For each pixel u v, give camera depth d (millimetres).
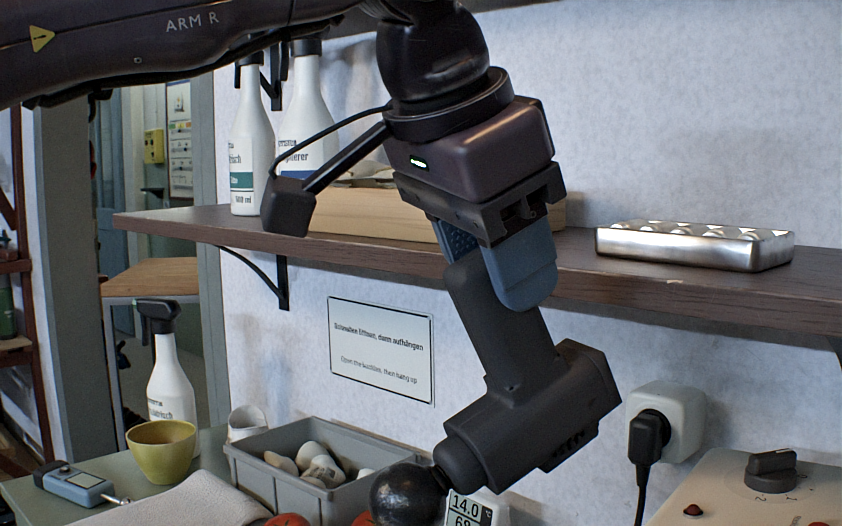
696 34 644
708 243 489
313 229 752
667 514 408
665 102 676
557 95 759
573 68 742
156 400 1070
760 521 389
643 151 699
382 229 685
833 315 385
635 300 475
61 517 876
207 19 311
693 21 644
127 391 4110
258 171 931
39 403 2180
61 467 956
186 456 991
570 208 765
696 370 684
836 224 576
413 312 944
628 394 740
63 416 2068
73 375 2052
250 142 926
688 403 655
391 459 963
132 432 1013
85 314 2069
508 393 443
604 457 768
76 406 2063
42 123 1925
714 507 411
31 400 2339
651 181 697
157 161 4865
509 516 871
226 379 1301
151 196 5110
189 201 4708
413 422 971
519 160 371
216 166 1247
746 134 624
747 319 422
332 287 1056
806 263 504
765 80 605
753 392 644
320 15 343
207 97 1241
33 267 2111
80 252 2044
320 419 1054
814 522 366
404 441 988
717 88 637
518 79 791
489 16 808
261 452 1001
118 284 1982
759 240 466
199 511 876
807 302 395
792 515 391
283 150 882
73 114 1989
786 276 456
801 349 608
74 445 2062
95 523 824
